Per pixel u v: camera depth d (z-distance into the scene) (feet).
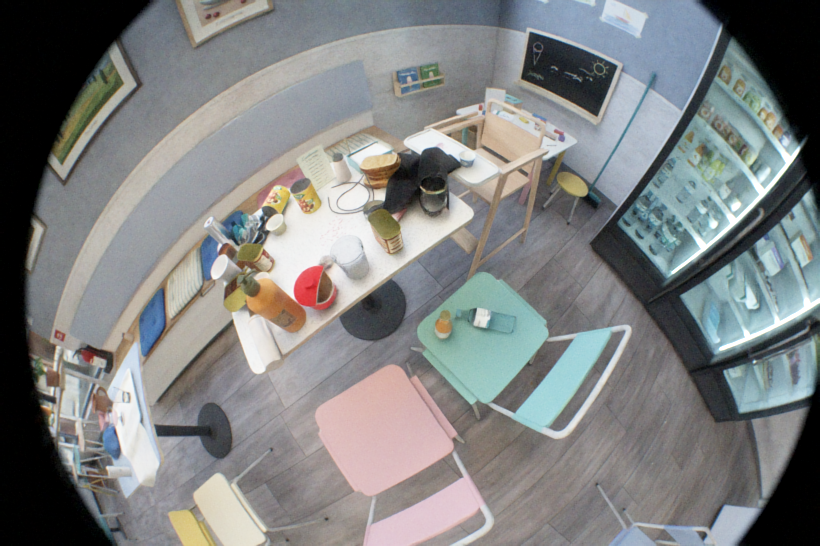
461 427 3.613
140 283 2.791
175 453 2.953
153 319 2.800
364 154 2.586
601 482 2.867
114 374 2.695
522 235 4.764
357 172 2.612
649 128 3.012
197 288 3.079
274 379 3.963
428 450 2.215
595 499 2.723
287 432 3.550
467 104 6.021
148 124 1.348
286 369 4.050
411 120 5.465
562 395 1.579
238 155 3.138
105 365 2.139
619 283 4.564
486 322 2.581
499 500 3.003
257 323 1.697
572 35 2.679
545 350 4.074
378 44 3.131
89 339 1.618
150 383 2.937
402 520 1.421
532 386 3.826
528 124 4.523
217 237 2.001
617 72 2.609
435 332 2.625
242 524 1.594
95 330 1.788
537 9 2.594
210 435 3.201
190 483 2.680
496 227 5.210
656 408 3.301
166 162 2.117
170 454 2.901
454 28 3.452
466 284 2.977
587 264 4.783
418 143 2.675
